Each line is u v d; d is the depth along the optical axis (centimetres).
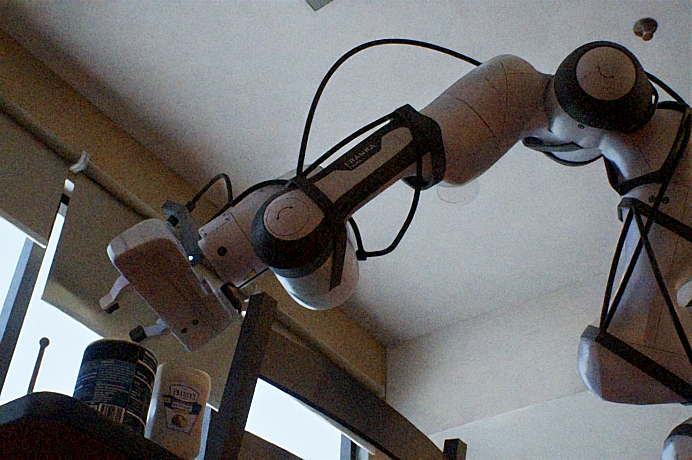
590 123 108.8
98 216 297.8
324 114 315.5
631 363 104.3
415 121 108.1
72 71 306.2
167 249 110.2
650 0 273.7
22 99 290.3
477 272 378.9
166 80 307.2
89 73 306.5
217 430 88.8
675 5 274.7
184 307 116.7
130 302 295.2
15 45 296.3
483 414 372.1
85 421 93.9
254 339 93.3
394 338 419.6
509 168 331.3
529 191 340.0
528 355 374.7
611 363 105.5
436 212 351.6
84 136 307.8
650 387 104.8
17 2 285.7
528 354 375.0
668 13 277.0
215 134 325.4
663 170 107.6
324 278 106.4
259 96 310.6
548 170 331.1
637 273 108.3
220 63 300.5
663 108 116.1
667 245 106.8
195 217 341.7
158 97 313.3
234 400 89.6
